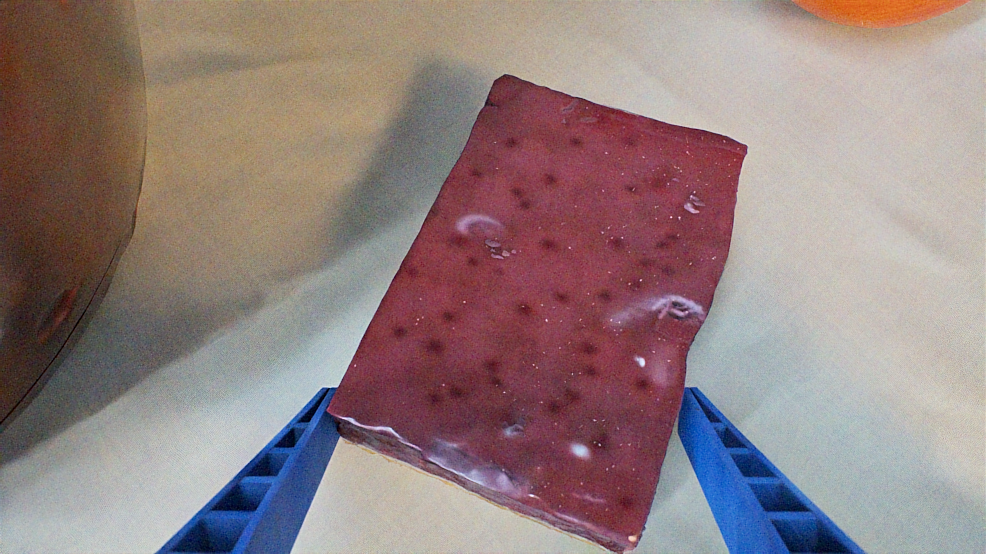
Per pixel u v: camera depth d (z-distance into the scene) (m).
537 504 0.149
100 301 0.190
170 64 0.225
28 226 0.135
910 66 0.227
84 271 0.168
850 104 0.221
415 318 0.164
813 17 0.235
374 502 0.175
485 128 0.185
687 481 0.177
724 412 0.184
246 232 0.203
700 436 0.155
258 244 0.201
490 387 0.158
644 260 0.170
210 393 0.182
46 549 0.169
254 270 0.198
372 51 0.228
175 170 0.210
